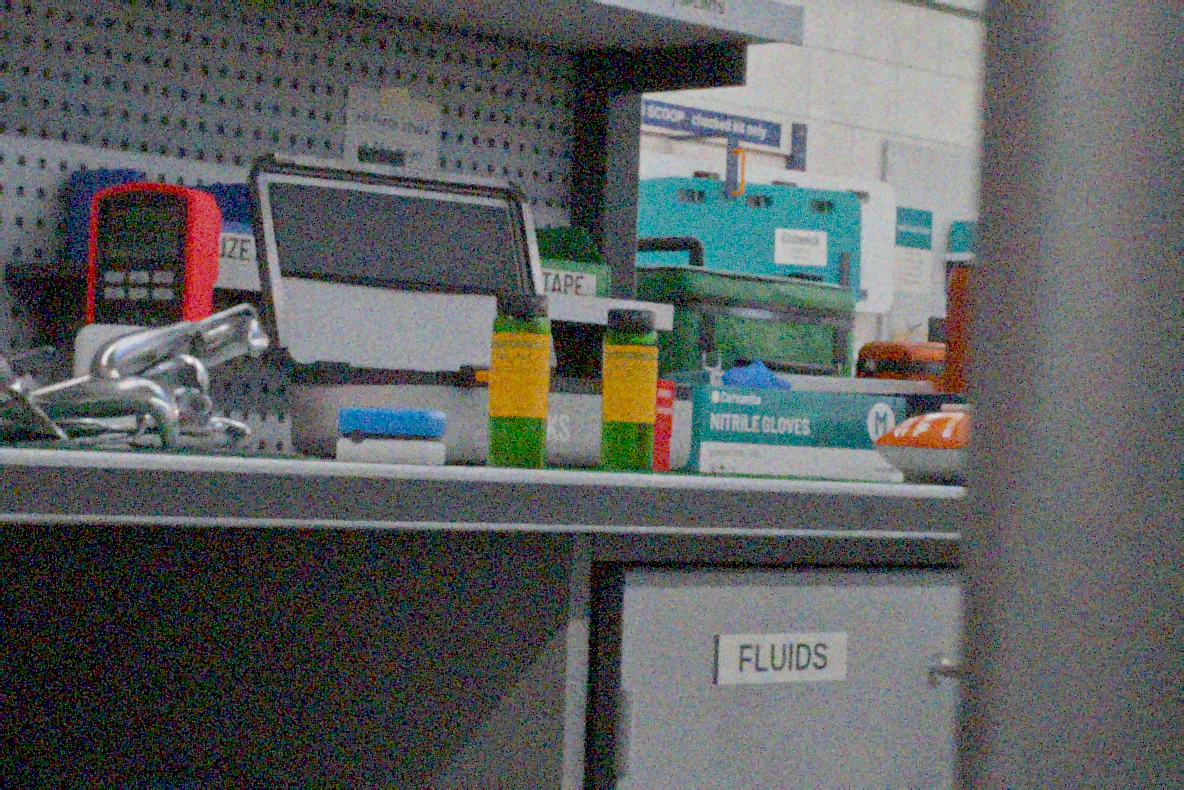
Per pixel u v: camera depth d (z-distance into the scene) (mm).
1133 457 137
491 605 1771
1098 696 137
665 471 1899
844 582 1887
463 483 1583
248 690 1915
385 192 2179
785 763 1844
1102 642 137
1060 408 139
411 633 1816
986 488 145
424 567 1811
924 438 2179
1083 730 137
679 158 8499
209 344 1686
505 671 1760
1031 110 142
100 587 2022
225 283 2257
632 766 1729
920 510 1886
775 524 1778
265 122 2454
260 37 2449
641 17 2517
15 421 1668
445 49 2607
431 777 1798
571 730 1729
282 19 2467
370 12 2541
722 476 1768
